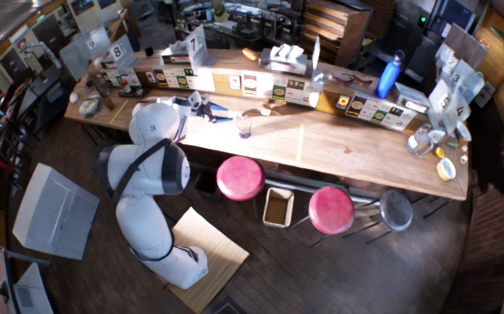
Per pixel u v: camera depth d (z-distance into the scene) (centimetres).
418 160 83.8
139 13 547.4
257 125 99.2
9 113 194.4
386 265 126.1
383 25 214.5
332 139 93.1
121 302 114.8
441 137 81.5
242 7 184.7
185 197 160.0
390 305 104.0
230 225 157.9
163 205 168.3
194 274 46.3
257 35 163.3
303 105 104.1
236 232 154.5
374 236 142.9
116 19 214.9
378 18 212.6
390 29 233.1
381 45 270.2
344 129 96.6
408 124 86.8
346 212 100.0
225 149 93.6
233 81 100.0
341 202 103.6
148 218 32.3
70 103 128.1
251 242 149.5
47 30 310.3
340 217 98.8
